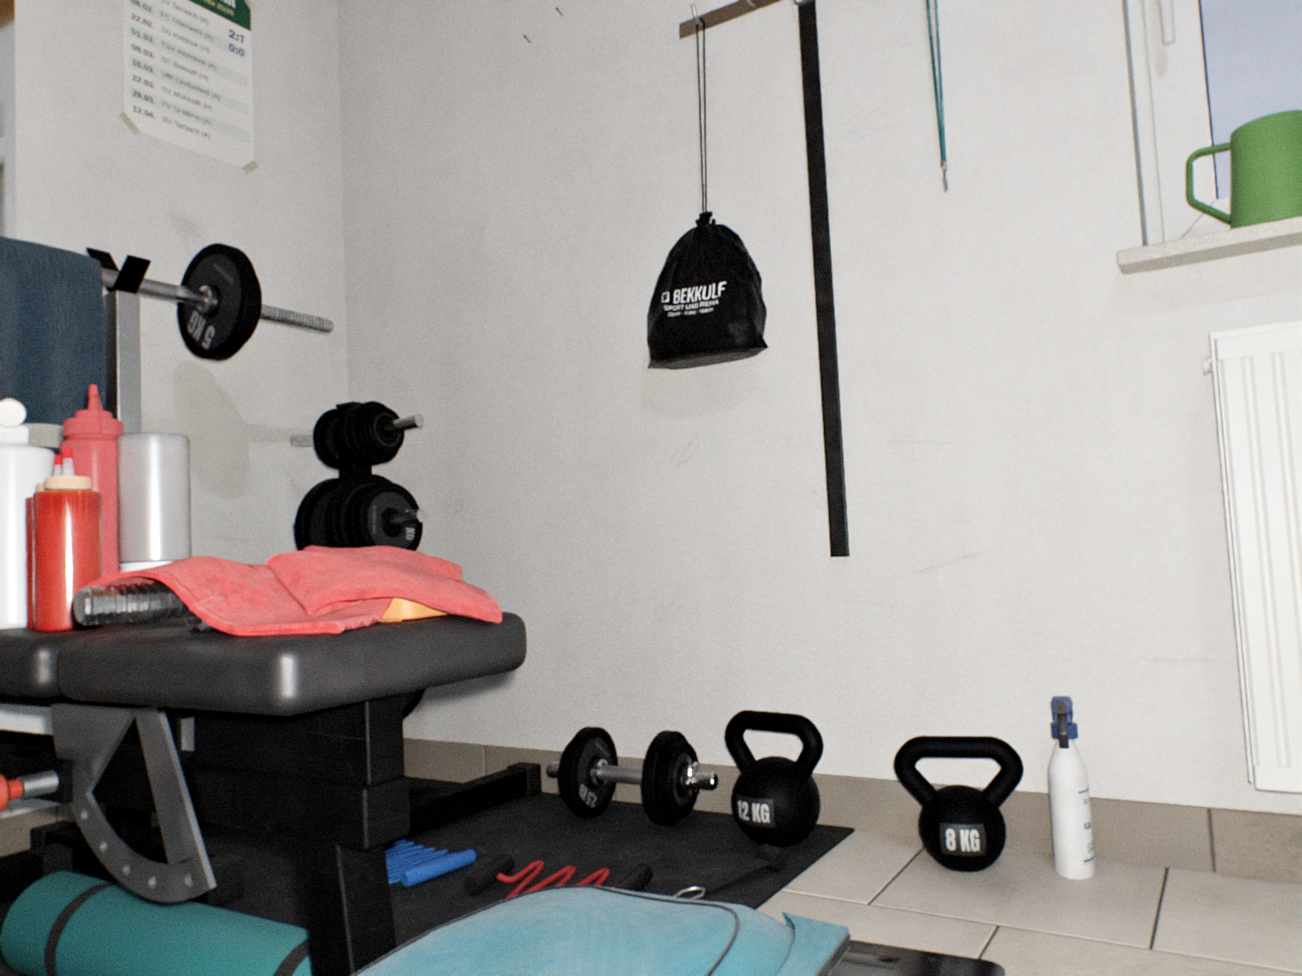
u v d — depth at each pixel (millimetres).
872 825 1599
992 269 1531
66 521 911
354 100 2363
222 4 2123
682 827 1664
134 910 1047
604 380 1932
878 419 1624
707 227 1741
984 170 1542
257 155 2172
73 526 914
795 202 1719
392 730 782
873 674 1616
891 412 1613
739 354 1690
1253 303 1340
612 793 1812
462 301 2148
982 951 1124
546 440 2007
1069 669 1452
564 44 2013
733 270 1686
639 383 1886
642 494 1875
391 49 2297
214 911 1017
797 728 1526
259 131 2181
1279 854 1297
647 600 1861
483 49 2137
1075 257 1466
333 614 770
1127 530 1416
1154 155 1528
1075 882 1326
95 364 1526
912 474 1590
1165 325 1397
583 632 1941
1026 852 1462
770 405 1733
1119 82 1440
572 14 2004
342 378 2332
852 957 1066
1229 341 1242
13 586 1000
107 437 1090
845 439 1655
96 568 931
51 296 1474
